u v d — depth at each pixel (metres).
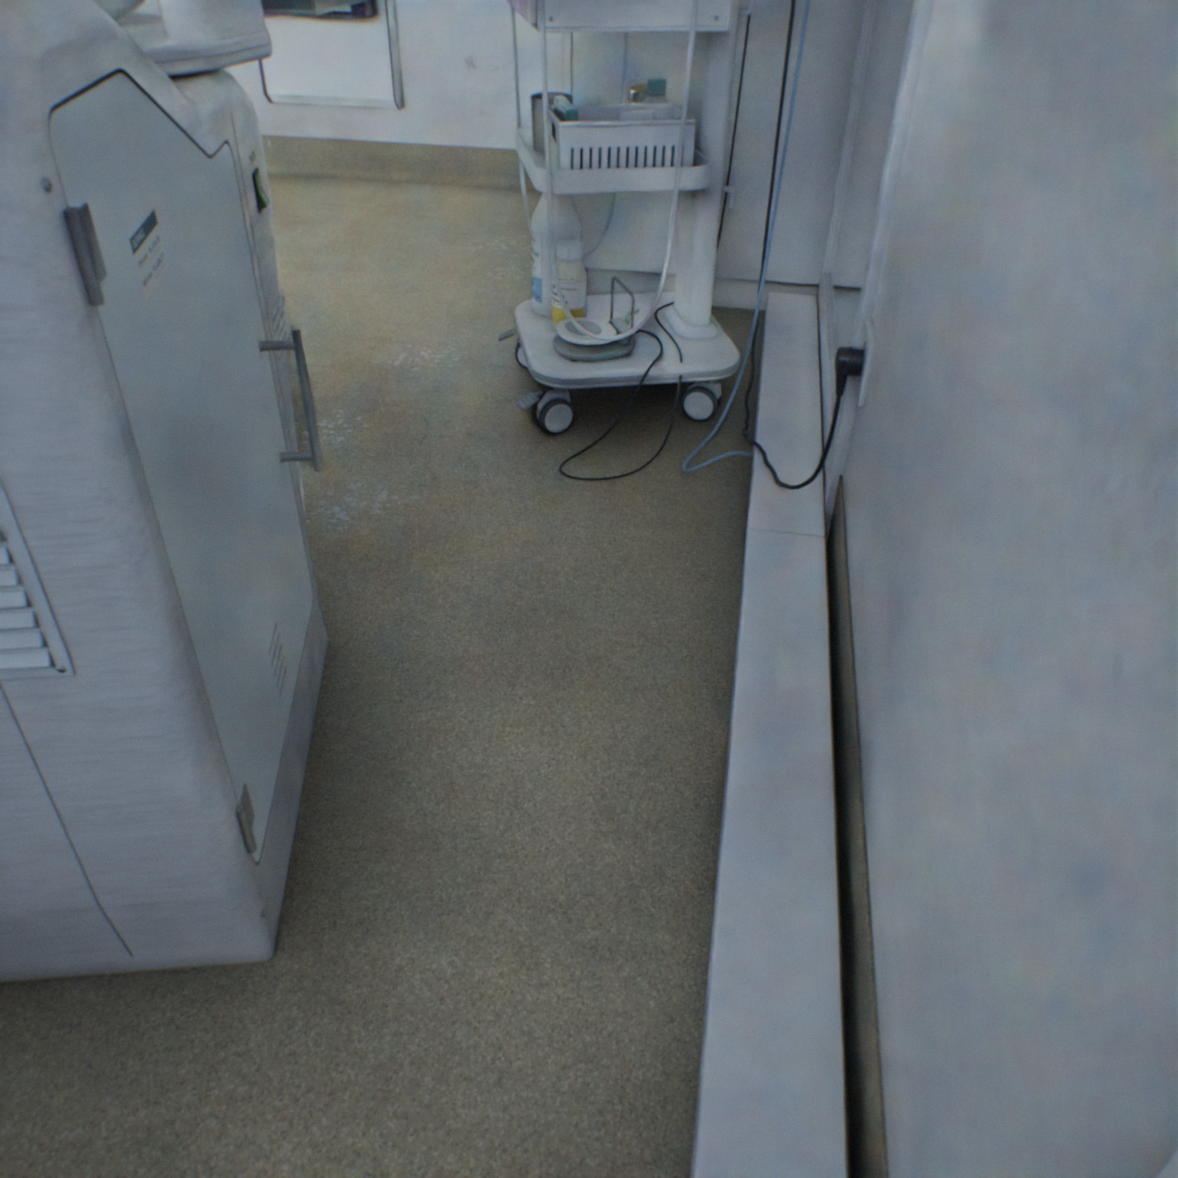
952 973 0.543
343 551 1.402
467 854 0.972
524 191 1.788
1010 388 0.566
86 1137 0.751
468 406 1.788
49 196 0.491
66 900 0.772
